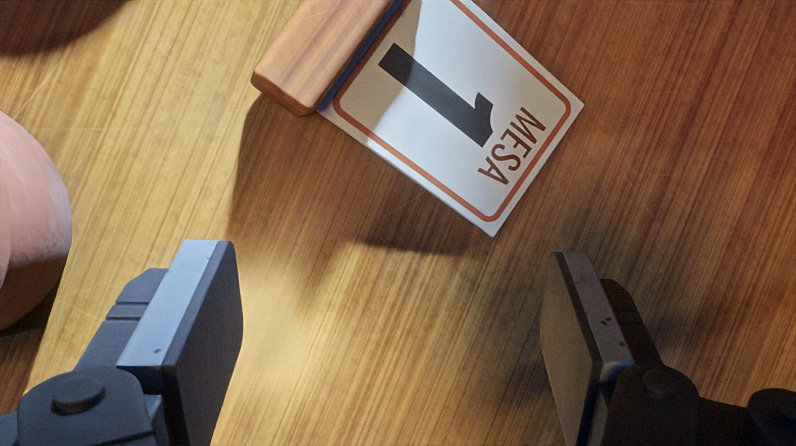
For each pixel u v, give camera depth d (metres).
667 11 0.311
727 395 0.336
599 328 0.113
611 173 0.311
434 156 0.277
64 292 0.260
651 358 0.115
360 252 0.286
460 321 0.300
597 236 0.312
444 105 0.275
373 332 0.291
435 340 0.298
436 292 0.296
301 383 0.285
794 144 0.333
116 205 0.262
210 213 0.271
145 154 0.263
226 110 0.269
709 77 0.319
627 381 0.100
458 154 0.281
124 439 0.078
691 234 0.324
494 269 0.301
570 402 0.118
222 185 0.271
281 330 0.281
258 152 0.273
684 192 0.321
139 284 0.111
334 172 0.281
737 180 0.327
